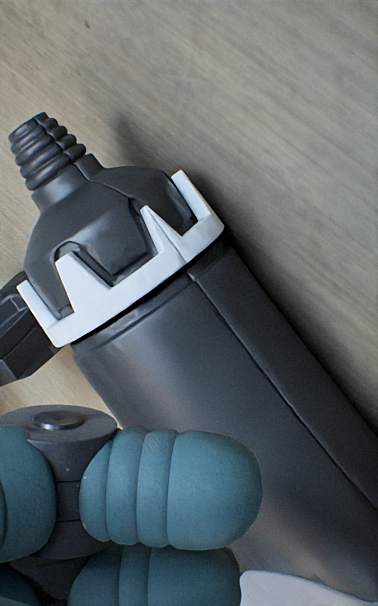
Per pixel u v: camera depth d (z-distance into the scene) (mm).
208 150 212
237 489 149
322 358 222
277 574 207
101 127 230
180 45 201
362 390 219
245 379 203
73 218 203
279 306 223
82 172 209
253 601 215
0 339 266
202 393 202
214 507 148
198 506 148
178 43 201
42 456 148
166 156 221
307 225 205
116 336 203
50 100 237
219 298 204
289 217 207
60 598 159
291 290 218
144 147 224
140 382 204
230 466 149
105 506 149
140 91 216
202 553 161
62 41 223
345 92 181
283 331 211
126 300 200
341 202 196
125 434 152
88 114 231
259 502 152
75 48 222
